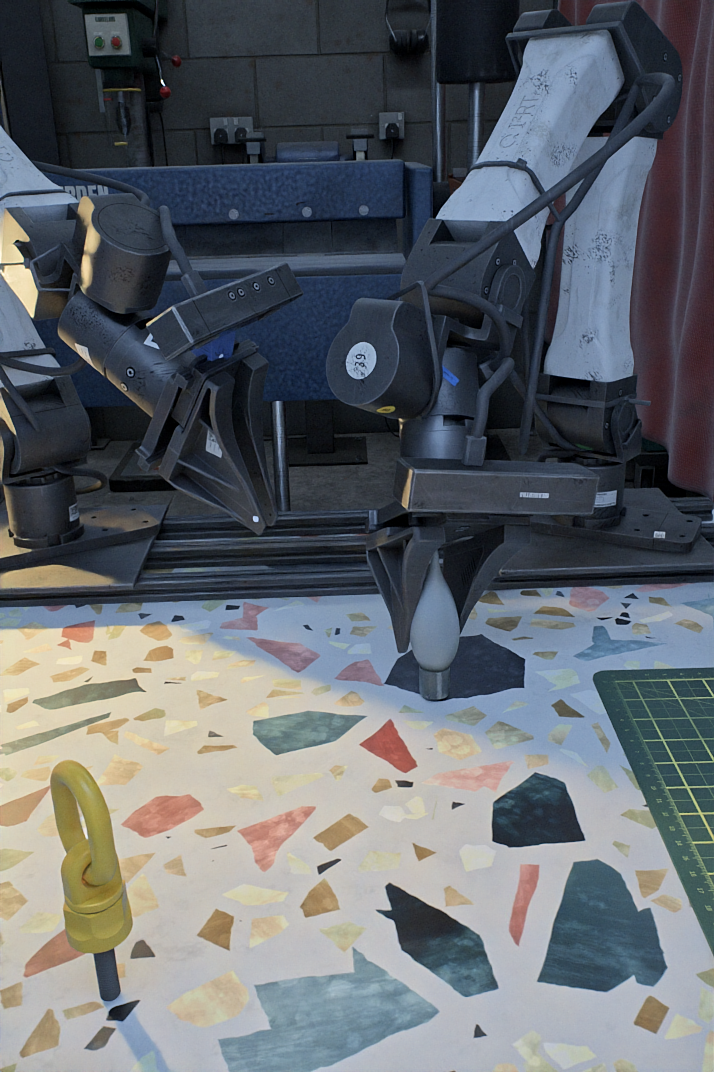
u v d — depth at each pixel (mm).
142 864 559
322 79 3442
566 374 860
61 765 429
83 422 876
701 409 2053
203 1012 463
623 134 579
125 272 662
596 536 908
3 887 545
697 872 538
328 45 3403
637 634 795
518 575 856
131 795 619
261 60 3417
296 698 720
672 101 789
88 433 881
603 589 874
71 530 920
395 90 3459
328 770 637
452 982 476
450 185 3413
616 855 555
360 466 3532
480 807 598
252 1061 438
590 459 898
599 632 800
